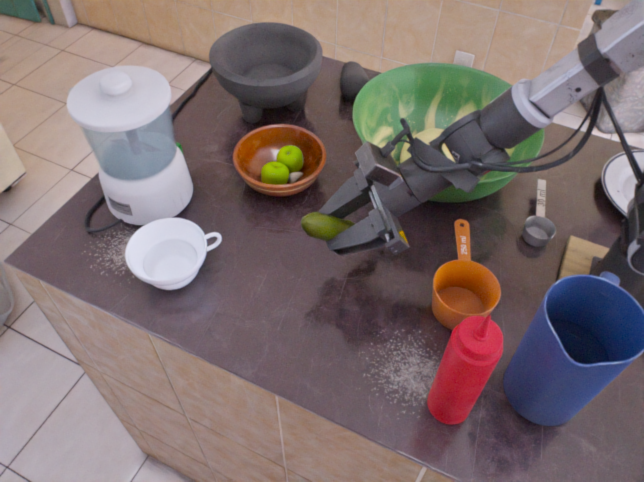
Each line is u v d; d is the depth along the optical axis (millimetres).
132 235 847
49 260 815
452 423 661
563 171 953
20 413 1537
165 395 945
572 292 614
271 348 728
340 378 703
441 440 654
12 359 1642
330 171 944
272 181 878
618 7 3056
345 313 764
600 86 544
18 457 1461
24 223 1983
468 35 1970
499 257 831
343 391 691
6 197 2064
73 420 1528
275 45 1039
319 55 959
